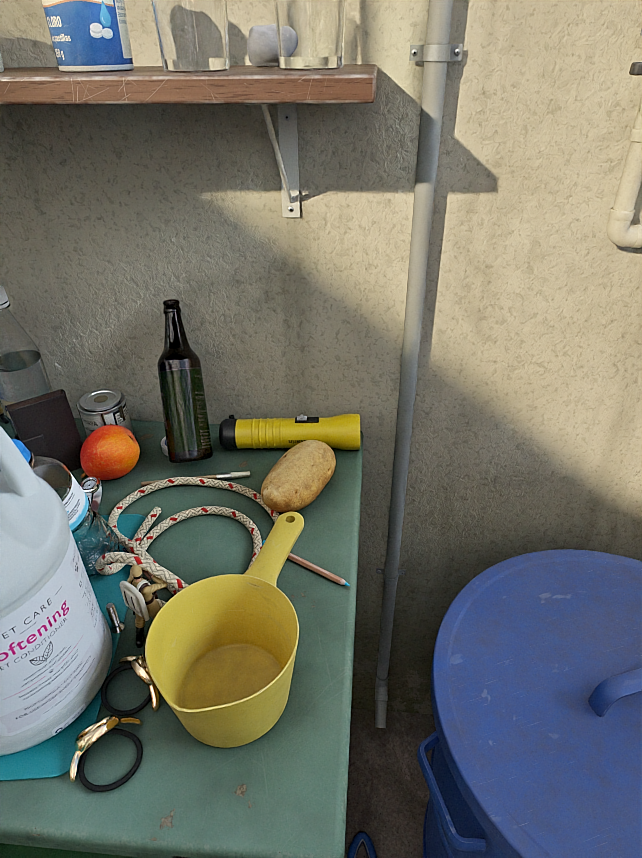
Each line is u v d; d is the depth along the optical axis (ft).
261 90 1.451
